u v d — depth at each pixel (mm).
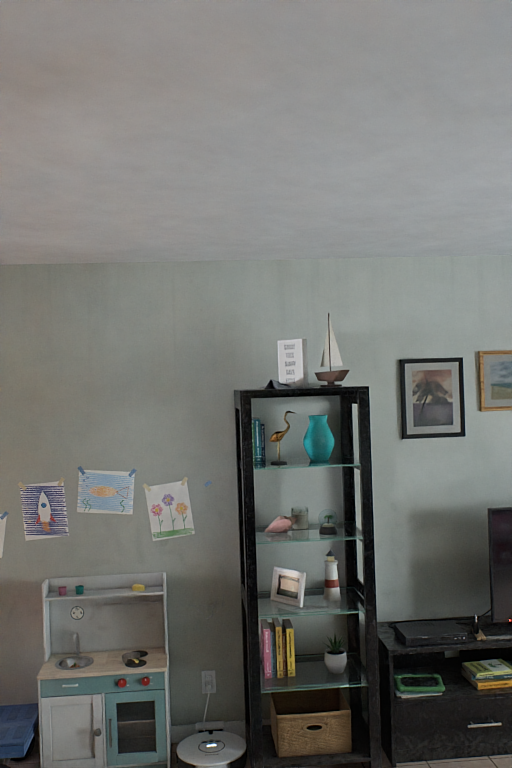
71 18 1303
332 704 3871
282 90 1660
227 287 3967
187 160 2159
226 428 3964
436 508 4062
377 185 2513
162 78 1573
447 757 3668
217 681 3954
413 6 1301
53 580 3860
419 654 4015
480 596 4081
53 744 3586
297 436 3997
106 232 3138
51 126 1840
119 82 1586
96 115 1775
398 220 3092
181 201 2645
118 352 3916
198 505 3949
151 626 3902
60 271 3892
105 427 3909
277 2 1272
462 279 4080
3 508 3862
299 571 3692
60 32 1353
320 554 4005
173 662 3934
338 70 1562
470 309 4083
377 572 4032
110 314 3913
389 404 4041
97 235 3194
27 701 3868
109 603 3862
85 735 3599
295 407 3997
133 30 1355
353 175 2379
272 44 1430
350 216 2984
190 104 1725
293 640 3672
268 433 3983
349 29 1379
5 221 2868
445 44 1455
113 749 3603
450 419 4058
